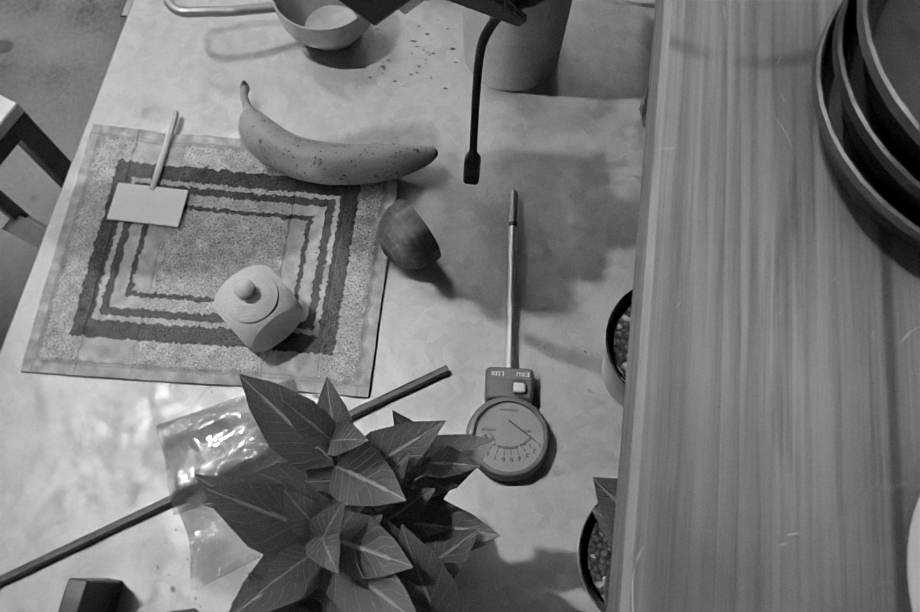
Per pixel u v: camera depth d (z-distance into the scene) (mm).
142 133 642
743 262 218
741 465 198
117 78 666
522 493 546
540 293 600
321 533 310
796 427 202
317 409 318
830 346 210
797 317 212
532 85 662
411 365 579
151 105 657
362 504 311
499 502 544
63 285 594
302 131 649
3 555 528
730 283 216
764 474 197
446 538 348
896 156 211
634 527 192
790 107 237
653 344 209
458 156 642
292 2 673
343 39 640
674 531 192
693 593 187
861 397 205
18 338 583
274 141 602
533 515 541
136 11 691
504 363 580
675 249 219
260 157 611
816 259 219
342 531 321
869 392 205
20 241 1276
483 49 449
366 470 322
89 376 570
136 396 568
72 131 1641
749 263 218
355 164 598
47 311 586
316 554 297
